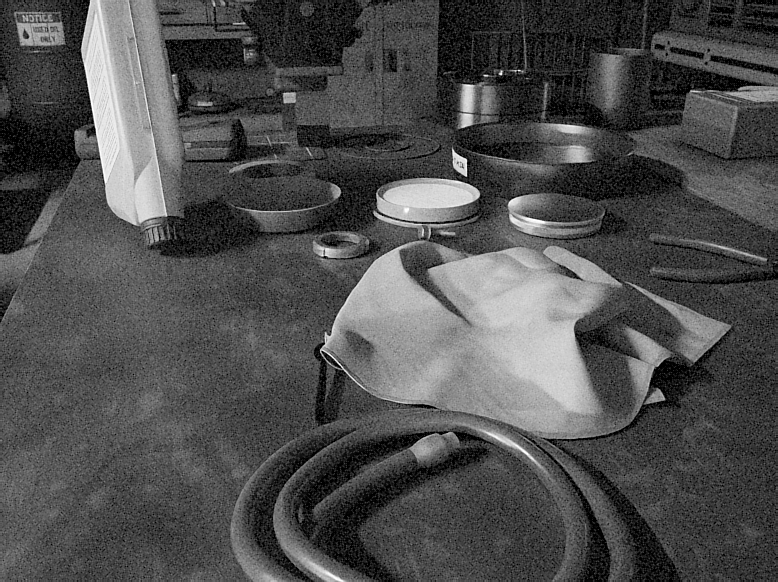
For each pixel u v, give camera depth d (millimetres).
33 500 411
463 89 1110
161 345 571
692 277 672
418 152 1113
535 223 782
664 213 857
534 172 875
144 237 721
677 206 881
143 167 716
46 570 365
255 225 788
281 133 1216
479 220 835
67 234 792
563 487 401
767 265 686
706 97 1107
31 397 505
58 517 399
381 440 447
